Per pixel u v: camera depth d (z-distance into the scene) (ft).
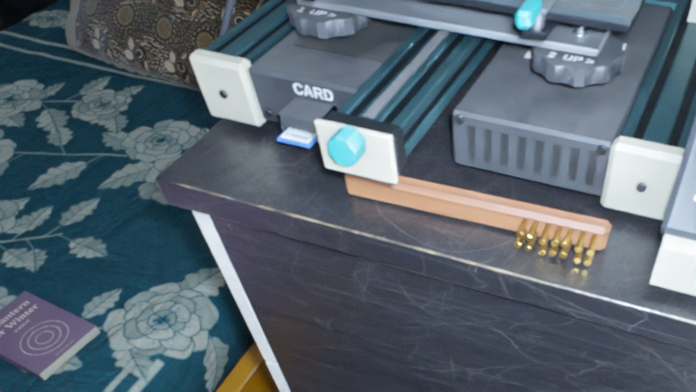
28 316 3.668
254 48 1.336
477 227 1.201
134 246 4.137
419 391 1.650
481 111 1.172
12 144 4.879
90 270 3.991
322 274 1.395
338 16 1.243
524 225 1.133
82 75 5.515
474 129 1.186
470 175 1.303
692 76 1.251
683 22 1.397
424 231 1.195
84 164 4.695
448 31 1.214
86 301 3.820
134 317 3.745
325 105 1.268
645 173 1.105
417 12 1.204
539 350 1.313
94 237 4.183
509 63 1.284
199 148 1.370
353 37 1.356
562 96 1.203
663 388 1.256
